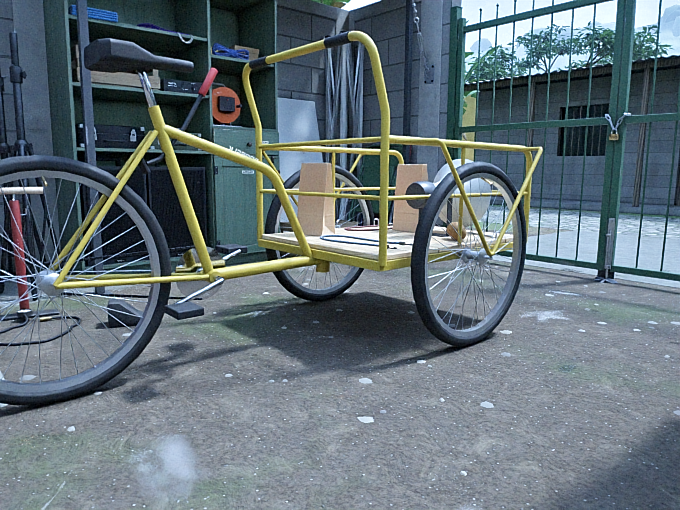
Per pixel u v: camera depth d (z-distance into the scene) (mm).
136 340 1501
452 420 1309
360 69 4210
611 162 2940
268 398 1431
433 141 1538
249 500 981
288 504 970
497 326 2121
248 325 2112
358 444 1191
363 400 1423
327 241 1962
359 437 1223
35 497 975
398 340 1937
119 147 2937
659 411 1355
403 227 2317
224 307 2389
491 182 1869
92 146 2491
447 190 1659
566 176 10645
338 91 4300
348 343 1899
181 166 3328
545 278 3104
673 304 2492
